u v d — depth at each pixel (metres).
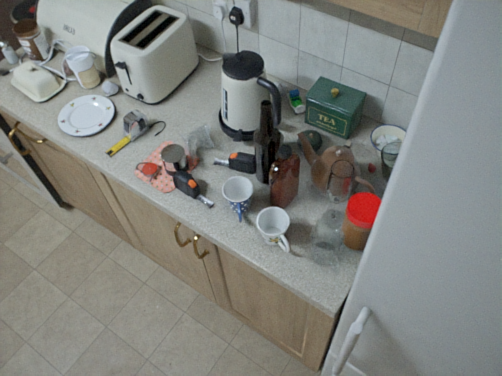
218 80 1.495
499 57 0.352
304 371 1.818
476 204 0.481
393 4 0.714
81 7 1.495
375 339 0.925
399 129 1.269
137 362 1.870
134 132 1.337
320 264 1.097
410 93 1.220
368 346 0.978
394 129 1.277
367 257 0.703
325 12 1.196
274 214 1.120
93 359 1.886
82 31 1.494
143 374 1.842
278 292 1.264
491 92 0.378
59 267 2.140
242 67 1.189
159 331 1.940
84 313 2.003
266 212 1.110
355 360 1.099
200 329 1.937
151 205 1.401
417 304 0.714
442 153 0.458
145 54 1.295
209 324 1.948
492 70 0.363
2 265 2.161
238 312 1.736
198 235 1.270
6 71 1.558
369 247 0.679
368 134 1.328
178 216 1.200
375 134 1.274
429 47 1.088
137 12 1.486
